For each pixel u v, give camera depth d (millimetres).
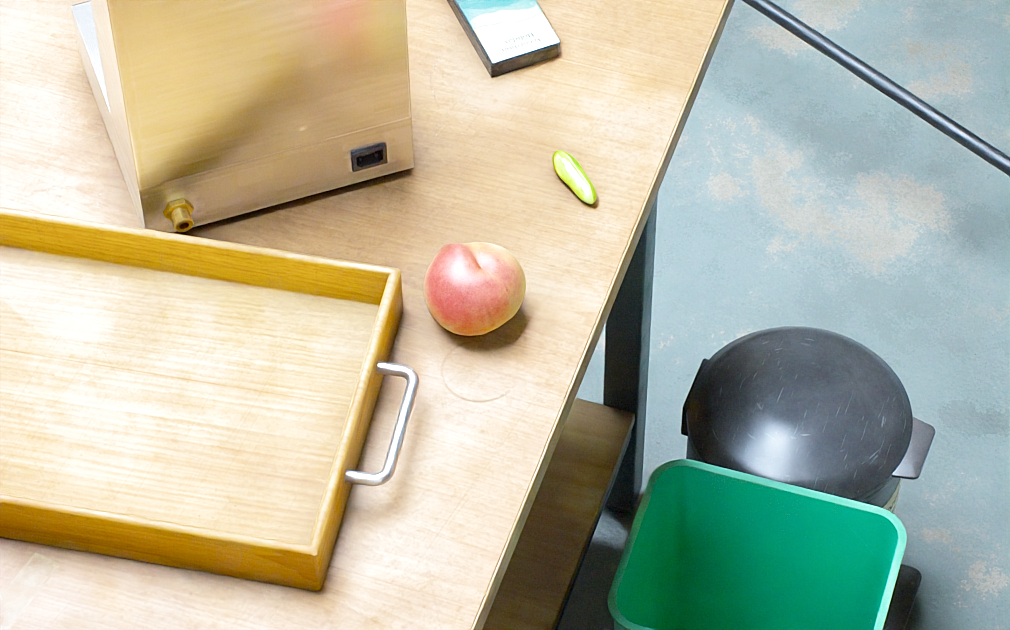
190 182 2397
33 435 2311
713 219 3495
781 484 2770
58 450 2302
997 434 3294
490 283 2328
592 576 3179
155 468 2290
